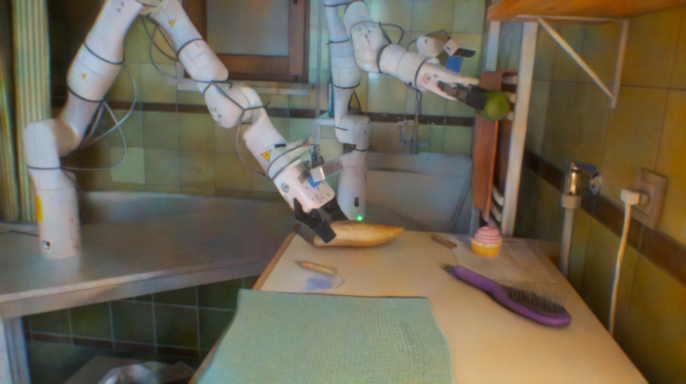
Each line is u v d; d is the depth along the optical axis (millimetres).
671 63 714
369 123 1593
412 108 2550
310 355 639
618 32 896
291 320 726
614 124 894
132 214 2759
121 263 1203
